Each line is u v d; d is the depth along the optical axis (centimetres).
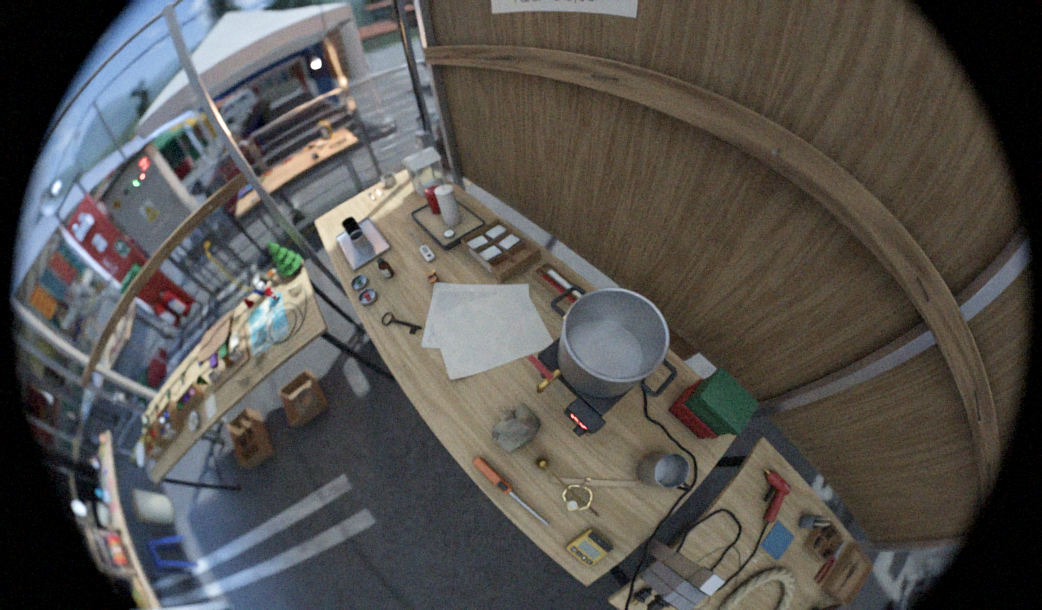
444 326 77.6
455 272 87.5
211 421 68.0
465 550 105.0
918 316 16.7
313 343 169.3
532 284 84.0
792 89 20.1
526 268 87.2
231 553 74.3
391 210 106.5
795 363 47.6
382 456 131.9
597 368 53.6
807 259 35.2
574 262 196.7
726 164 38.7
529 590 91.6
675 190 51.7
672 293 72.1
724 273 54.1
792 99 21.3
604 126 53.7
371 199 112.3
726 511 46.3
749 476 50.6
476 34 54.5
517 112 70.0
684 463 48.0
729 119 29.0
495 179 105.6
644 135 48.1
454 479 126.5
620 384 41.7
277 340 88.5
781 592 26.2
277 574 76.9
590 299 50.0
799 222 33.2
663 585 27.4
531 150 78.2
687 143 42.1
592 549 44.9
